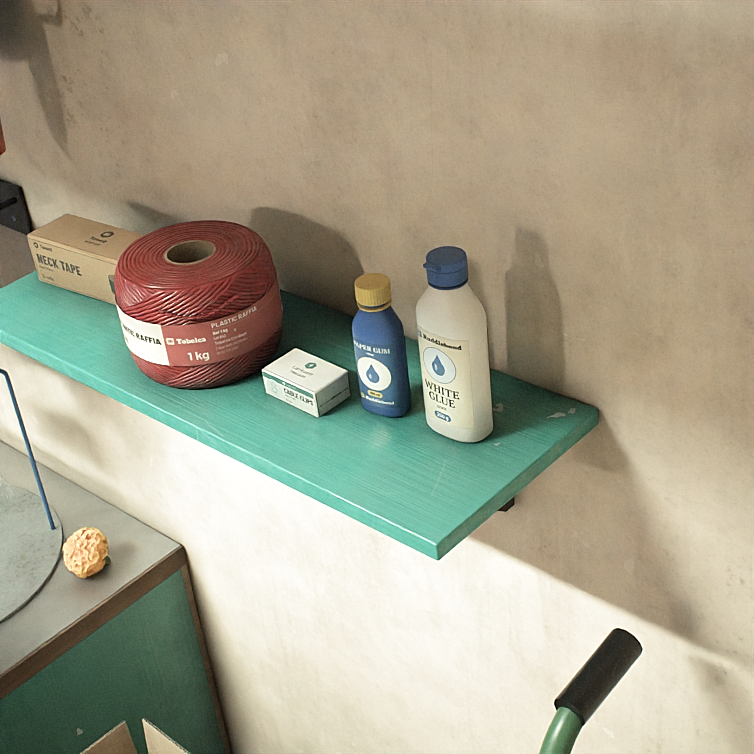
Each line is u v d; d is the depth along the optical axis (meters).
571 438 1.128
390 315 1.117
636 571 1.221
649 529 1.182
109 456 1.855
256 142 1.294
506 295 1.161
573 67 0.994
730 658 1.191
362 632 1.614
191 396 1.226
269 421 1.180
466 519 1.041
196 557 1.823
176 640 1.878
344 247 1.281
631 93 0.970
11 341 1.359
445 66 1.080
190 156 1.380
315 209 1.283
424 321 1.078
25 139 1.592
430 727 1.614
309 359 1.208
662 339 1.064
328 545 1.569
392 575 1.506
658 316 1.055
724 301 1.004
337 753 1.820
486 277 1.167
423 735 1.635
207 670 1.953
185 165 1.394
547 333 1.149
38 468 2.011
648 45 0.941
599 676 1.121
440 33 1.067
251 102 1.270
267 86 1.243
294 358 1.212
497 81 1.051
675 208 0.993
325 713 1.786
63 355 1.311
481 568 1.383
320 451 1.135
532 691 1.428
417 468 1.102
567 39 0.985
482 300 1.185
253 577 1.737
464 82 1.075
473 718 1.537
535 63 1.016
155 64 1.344
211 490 1.700
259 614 1.777
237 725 2.004
